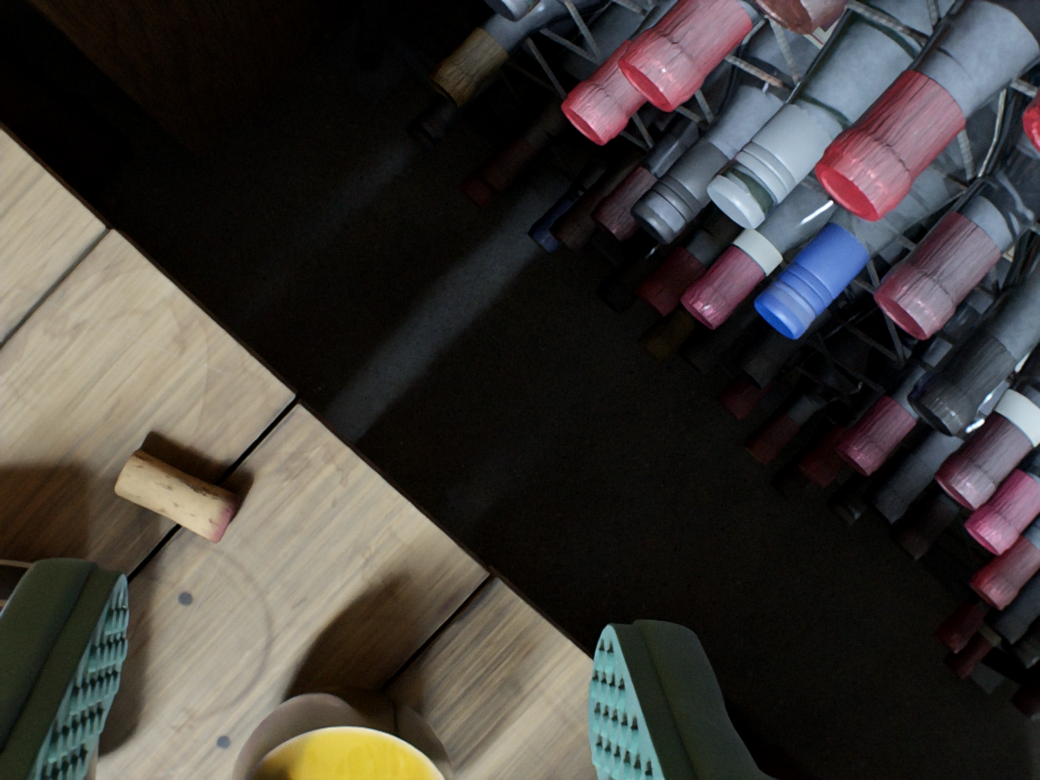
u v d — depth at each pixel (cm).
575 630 139.7
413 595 49.6
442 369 135.7
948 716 146.9
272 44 111.4
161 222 130.5
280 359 133.3
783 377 115.8
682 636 14.8
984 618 91.4
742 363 85.8
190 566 48.3
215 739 48.9
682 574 141.0
